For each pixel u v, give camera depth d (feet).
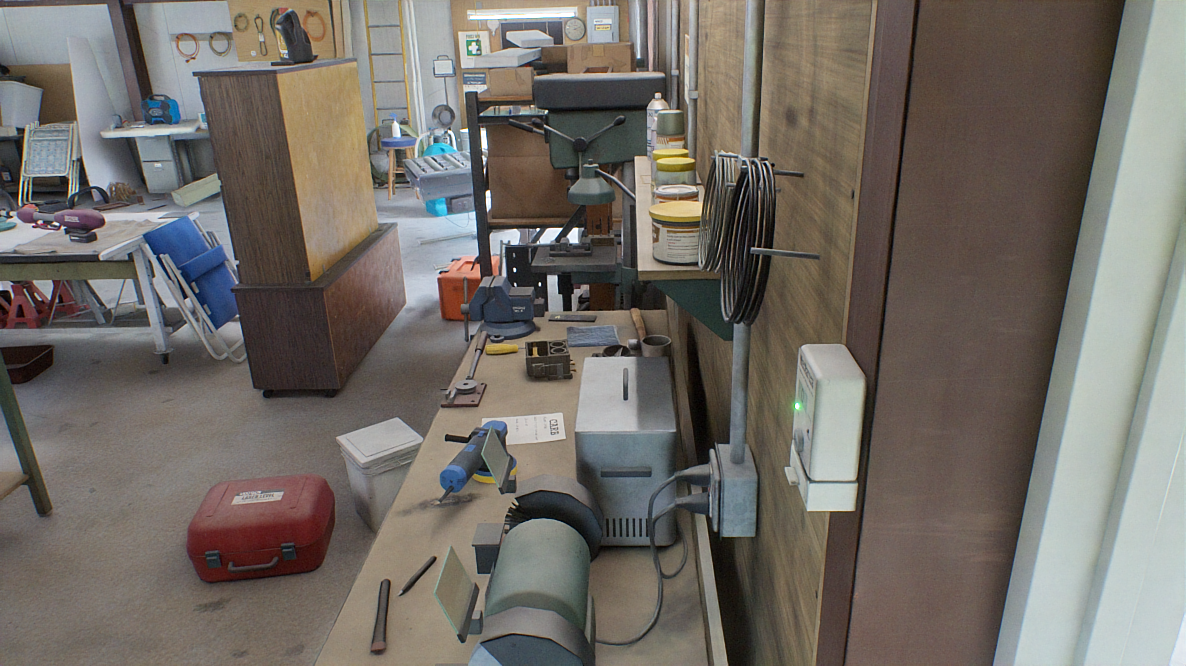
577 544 3.910
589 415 4.732
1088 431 1.856
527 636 3.162
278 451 12.125
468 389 6.862
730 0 4.659
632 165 9.176
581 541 3.966
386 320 16.275
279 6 30.329
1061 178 1.747
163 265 14.620
